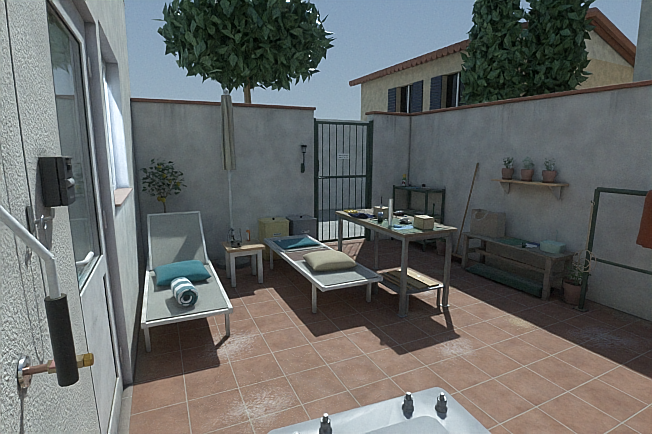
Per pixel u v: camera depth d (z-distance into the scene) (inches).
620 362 94.88
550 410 77.37
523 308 129.57
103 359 67.07
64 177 33.42
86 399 42.10
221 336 109.66
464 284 153.70
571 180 139.50
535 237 155.42
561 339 107.50
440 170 205.97
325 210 348.74
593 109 130.01
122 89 125.08
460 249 196.42
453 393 83.59
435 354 100.13
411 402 31.23
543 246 140.00
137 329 111.24
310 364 95.39
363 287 150.33
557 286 147.81
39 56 34.67
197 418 75.28
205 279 123.31
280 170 195.73
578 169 136.74
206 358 97.74
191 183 177.35
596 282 133.62
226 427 72.89
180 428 72.37
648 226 106.61
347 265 132.80
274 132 190.81
